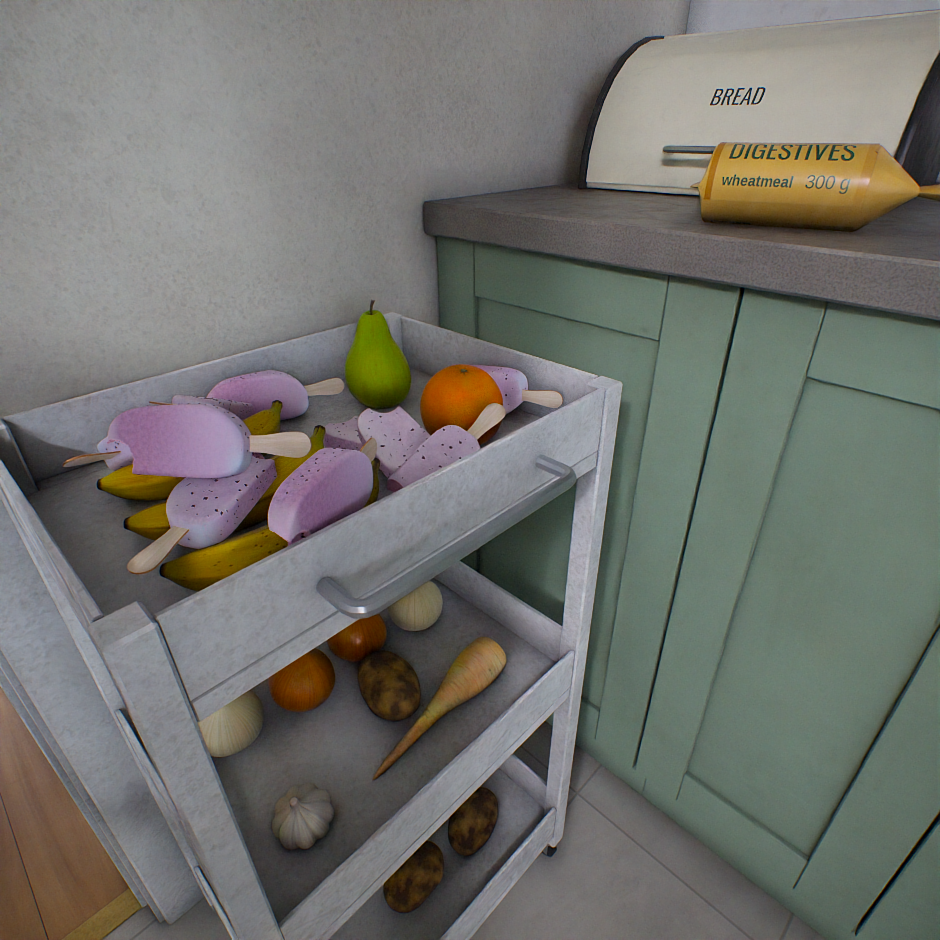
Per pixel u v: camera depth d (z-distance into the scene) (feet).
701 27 3.161
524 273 2.225
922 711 1.785
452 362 2.129
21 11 1.378
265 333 2.102
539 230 2.026
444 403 1.618
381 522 1.176
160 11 1.563
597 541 1.942
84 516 1.471
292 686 2.090
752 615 2.110
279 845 1.790
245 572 0.985
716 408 1.915
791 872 2.419
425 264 2.510
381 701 2.078
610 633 2.683
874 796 2.012
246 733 1.993
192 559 1.175
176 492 1.243
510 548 2.973
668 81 2.419
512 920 2.791
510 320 2.394
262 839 1.806
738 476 1.920
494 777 3.057
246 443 1.228
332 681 2.187
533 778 2.875
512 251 2.226
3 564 1.727
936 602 1.663
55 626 1.899
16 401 1.645
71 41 1.459
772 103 2.157
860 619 1.836
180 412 1.216
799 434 1.755
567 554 2.686
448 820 2.872
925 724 1.793
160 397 1.768
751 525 1.953
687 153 2.246
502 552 3.034
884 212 1.602
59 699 1.996
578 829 3.144
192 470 1.223
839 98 2.028
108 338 1.752
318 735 2.109
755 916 2.795
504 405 1.884
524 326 2.353
